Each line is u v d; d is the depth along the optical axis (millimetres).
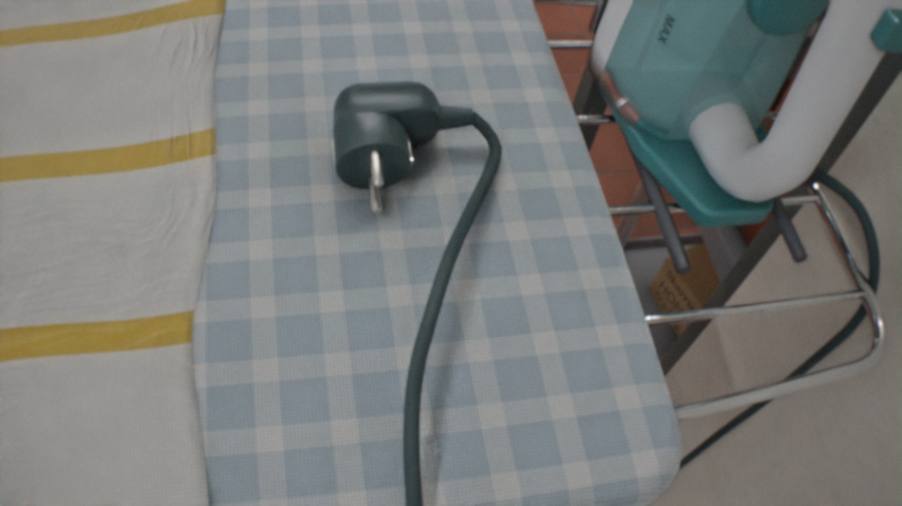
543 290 338
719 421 617
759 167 339
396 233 347
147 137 363
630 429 304
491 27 438
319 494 275
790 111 310
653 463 296
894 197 396
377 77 403
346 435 290
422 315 324
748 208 383
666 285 1167
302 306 320
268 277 326
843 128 469
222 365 300
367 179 352
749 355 566
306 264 332
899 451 399
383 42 420
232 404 292
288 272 329
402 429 294
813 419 485
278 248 335
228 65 398
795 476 507
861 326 433
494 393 307
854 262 390
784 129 317
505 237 352
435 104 357
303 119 381
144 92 380
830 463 466
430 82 406
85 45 397
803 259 389
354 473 282
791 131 313
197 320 310
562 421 303
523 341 322
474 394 306
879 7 253
